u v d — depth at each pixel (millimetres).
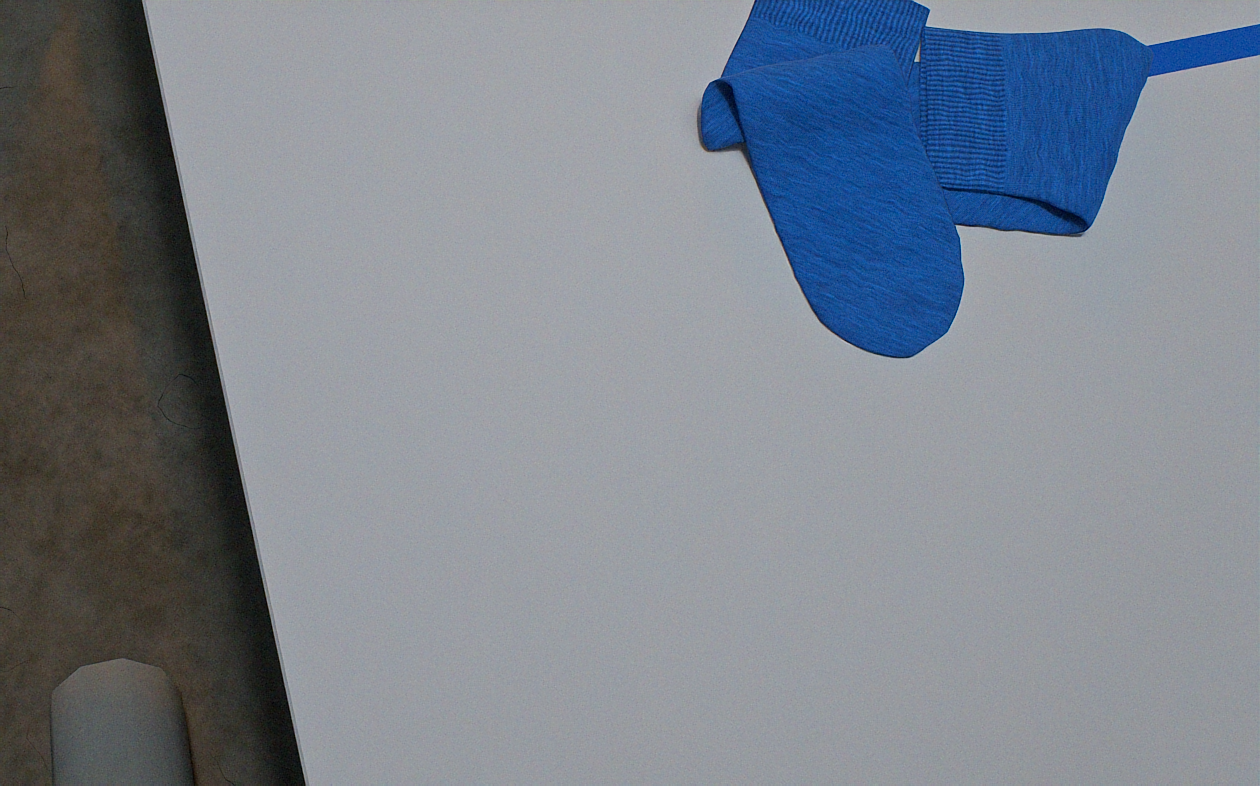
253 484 801
